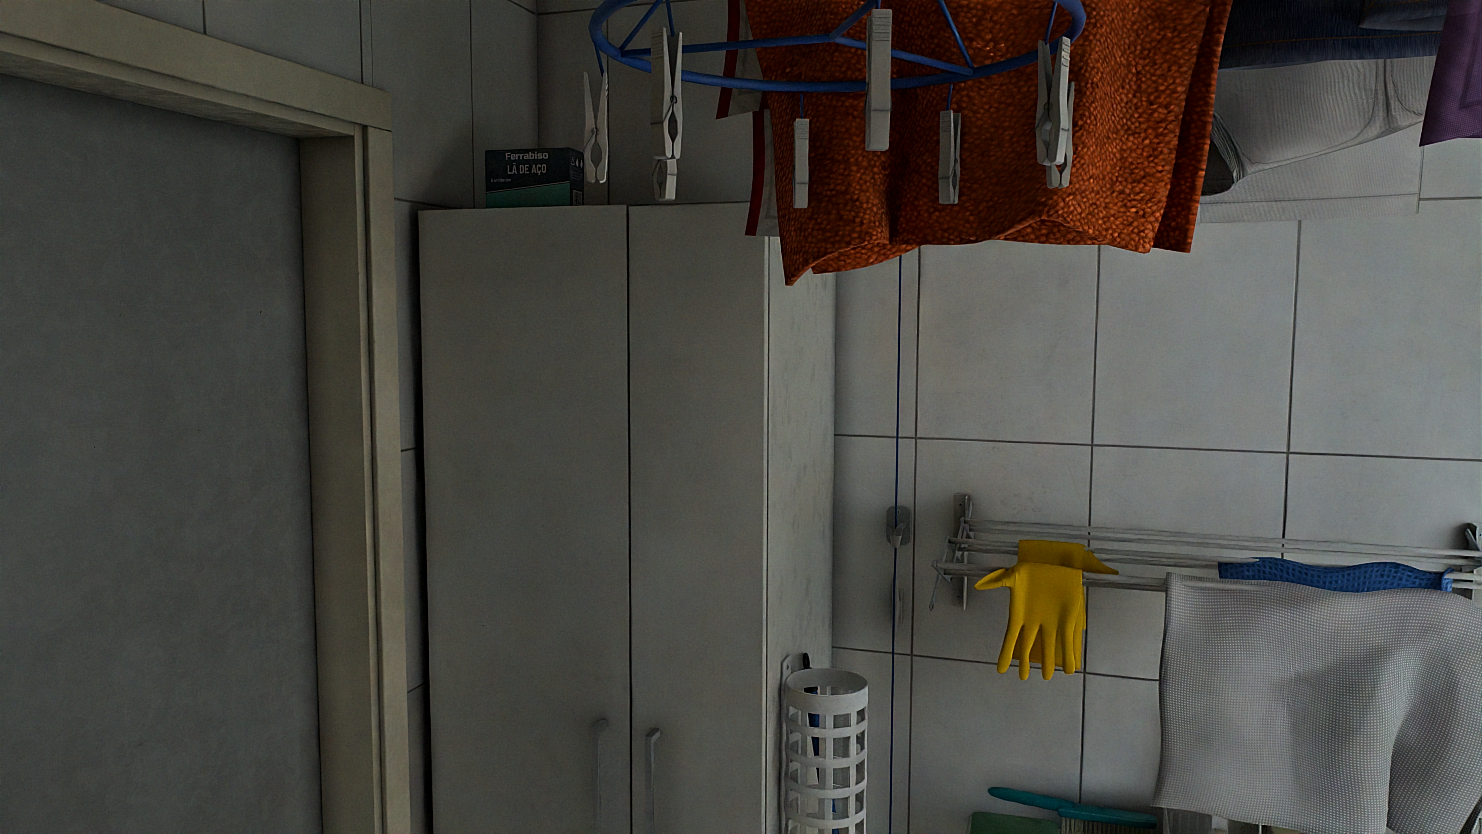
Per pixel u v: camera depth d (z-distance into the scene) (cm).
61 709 129.4
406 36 172.1
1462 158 164.2
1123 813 185.3
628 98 206.4
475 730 177.4
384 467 168.4
